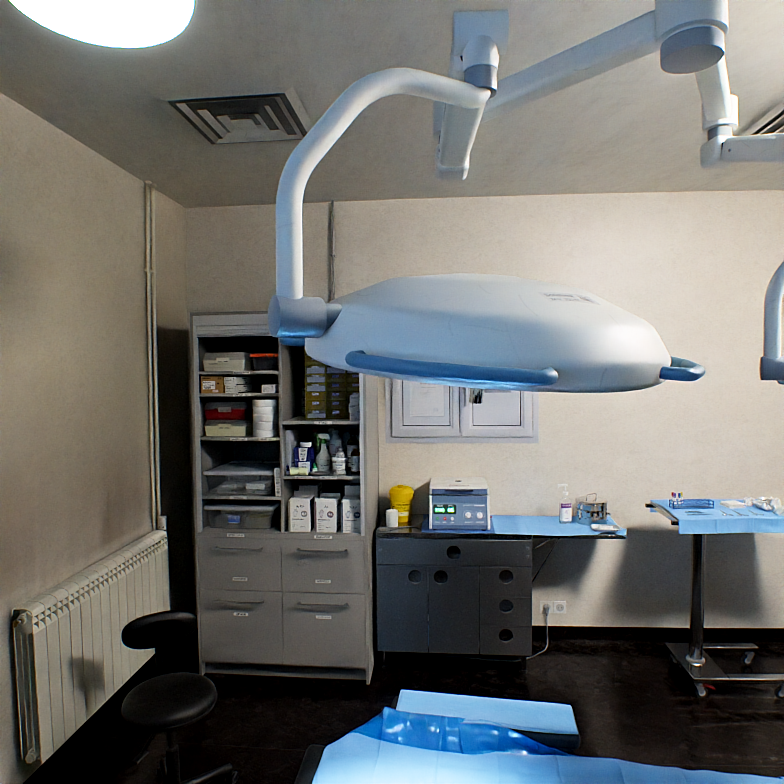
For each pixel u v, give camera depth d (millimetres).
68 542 2761
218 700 3246
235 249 4053
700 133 2820
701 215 3766
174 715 2198
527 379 672
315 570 3420
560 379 723
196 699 2297
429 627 3512
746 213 3740
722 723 2953
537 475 3918
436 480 3801
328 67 2193
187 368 4108
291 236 821
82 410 2887
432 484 3666
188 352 4107
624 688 3321
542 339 727
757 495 3792
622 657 3686
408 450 3990
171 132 2771
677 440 3828
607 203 3818
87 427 2927
